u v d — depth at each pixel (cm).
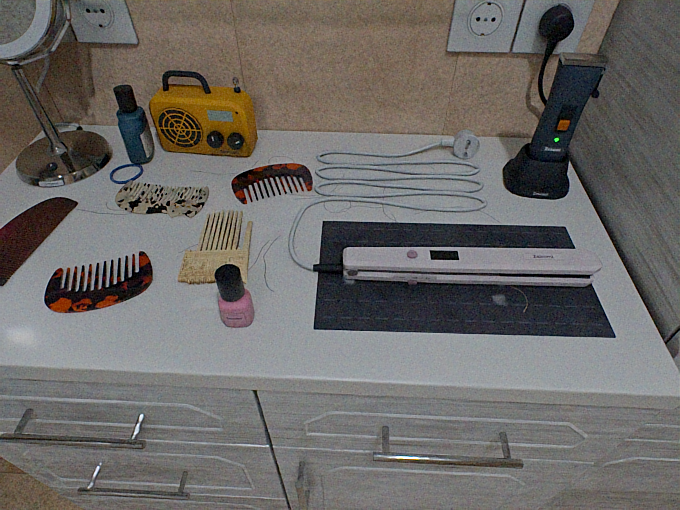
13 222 54.1
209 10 57.8
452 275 47.4
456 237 53.2
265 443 54.3
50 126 59.4
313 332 44.3
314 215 56.2
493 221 55.6
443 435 49.9
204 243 51.3
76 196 58.5
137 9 58.2
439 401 43.8
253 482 66.2
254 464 60.2
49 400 47.6
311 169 62.8
